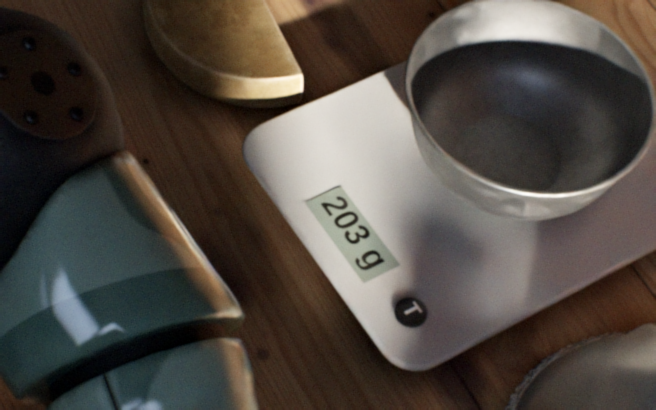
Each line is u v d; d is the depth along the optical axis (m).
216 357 0.399
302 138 0.912
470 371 0.861
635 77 0.890
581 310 0.891
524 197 0.833
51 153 0.389
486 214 0.896
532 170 0.912
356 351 0.860
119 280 0.389
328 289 0.880
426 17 1.002
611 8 1.024
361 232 0.880
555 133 0.927
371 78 0.943
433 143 0.838
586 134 0.919
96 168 0.398
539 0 0.905
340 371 0.852
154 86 0.947
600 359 0.823
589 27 0.905
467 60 0.924
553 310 0.889
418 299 0.857
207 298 0.402
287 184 0.893
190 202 0.903
